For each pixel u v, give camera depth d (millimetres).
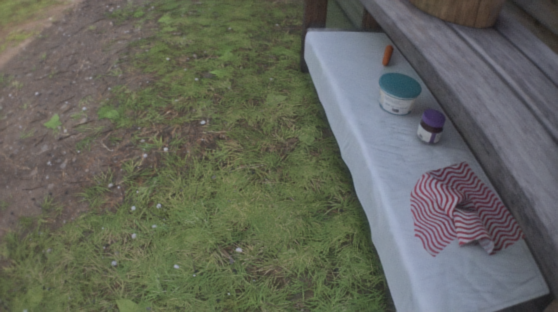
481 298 664
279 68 1653
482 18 670
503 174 404
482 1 638
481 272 707
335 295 915
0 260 902
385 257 827
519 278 692
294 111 1437
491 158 426
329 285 936
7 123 1349
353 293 918
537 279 687
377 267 974
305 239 1034
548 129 458
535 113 483
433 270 713
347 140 1046
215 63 1670
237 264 971
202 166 1212
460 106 485
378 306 893
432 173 880
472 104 481
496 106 483
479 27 689
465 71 547
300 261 982
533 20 757
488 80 534
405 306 721
